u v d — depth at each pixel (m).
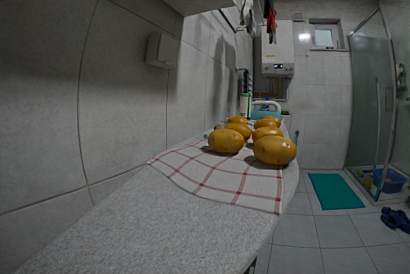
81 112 0.178
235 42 1.068
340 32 1.531
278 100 1.742
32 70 0.097
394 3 0.891
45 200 0.082
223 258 0.067
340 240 0.424
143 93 0.322
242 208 0.136
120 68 0.259
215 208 0.136
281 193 0.160
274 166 0.247
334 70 1.496
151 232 0.085
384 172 0.601
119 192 0.130
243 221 0.114
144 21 0.306
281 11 1.805
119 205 0.107
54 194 0.099
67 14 0.136
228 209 0.135
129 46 0.276
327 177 1.234
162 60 0.319
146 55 0.315
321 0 1.573
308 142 1.558
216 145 0.301
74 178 0.142
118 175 0.234
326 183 1.124
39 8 0.089
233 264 0.061
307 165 1.524
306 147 1.560
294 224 0.687
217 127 0.503
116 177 0.228
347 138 1.356
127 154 0.267
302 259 0.384
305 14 1.668
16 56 0.072
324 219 0.657
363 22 1.006
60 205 0.101
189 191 0.164
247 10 0.630
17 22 0.065
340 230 0.502
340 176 1.184
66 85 0.153
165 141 0.393
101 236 0.059
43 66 0.113
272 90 1.775
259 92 1.832
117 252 0.051
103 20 0.206
